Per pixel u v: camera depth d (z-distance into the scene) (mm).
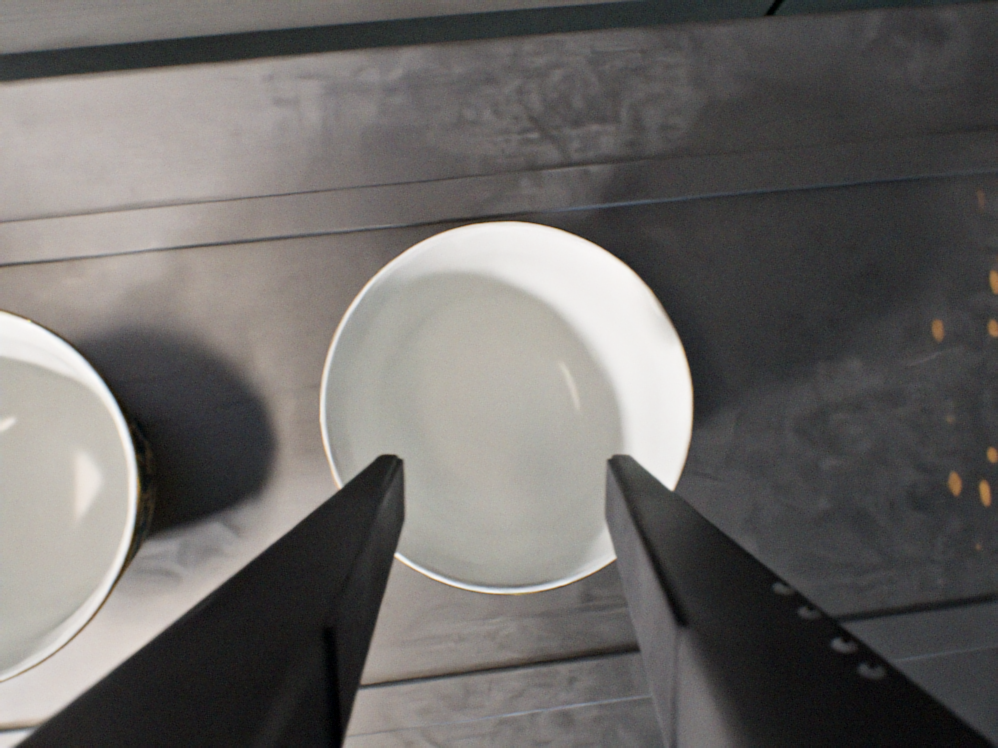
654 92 268
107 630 243
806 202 267
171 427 249
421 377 243
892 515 259
